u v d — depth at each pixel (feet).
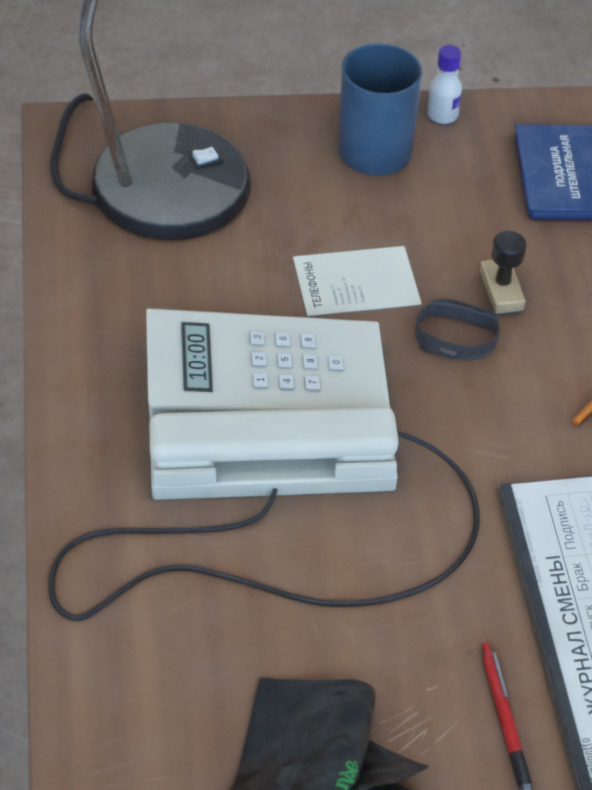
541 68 9.663
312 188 5.324
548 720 4.232
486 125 5.577
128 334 4.889
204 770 4.067
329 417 4.533
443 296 5.087
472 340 4.989
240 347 4.717
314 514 4.556
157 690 4.189
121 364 4.818
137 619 4.309
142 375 4.800
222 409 4.576
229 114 5.503
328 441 4.487
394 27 9.776
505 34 9.824
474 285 5.126
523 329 5.033
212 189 5.184
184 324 4.719
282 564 4.449
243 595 4.380
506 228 5.288
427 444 4.614
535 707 4.251
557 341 5.015
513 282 5.065
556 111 5.650
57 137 5.315
